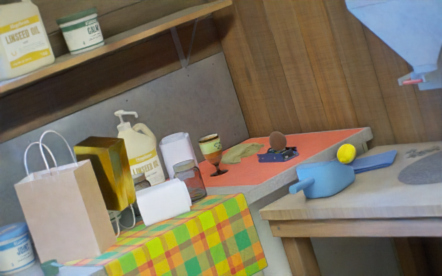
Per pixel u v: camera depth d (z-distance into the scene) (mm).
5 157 4091
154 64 4520
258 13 4531
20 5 3962
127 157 3819
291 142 4472
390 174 3892
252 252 3927
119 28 4428
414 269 4309
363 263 4321
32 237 3763
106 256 3674
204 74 4666
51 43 4238
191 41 4530
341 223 3734
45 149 4193
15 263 3818
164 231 3749
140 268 3644
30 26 3974
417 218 3507
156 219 3874
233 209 3891
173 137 4368
